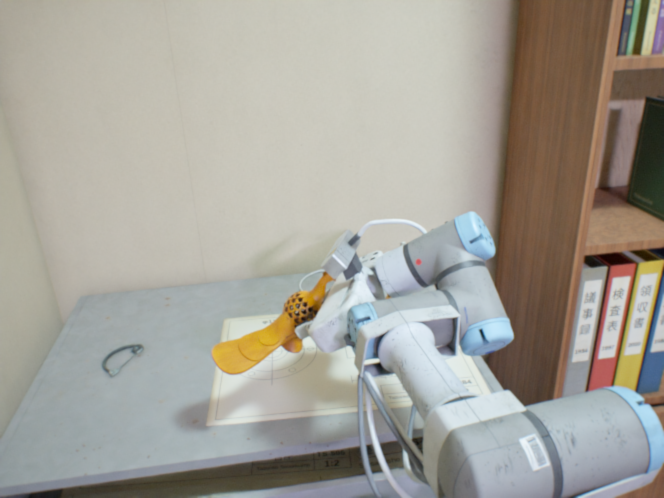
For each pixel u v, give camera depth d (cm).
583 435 42.5
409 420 62.0
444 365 52.5
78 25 100.2
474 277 63.6
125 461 74.9
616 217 110.5
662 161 106.1
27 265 107.6
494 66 114.8
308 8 105.0
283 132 113.6
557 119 99.8
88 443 78.3
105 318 110.2
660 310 108.8
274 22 105.0
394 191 122.5
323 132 114.9
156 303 115.0
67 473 73.3
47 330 114.1
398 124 116.6
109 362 96.2
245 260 123.7
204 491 80.7
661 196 107.3
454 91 115.6
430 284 69.1
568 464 41.5
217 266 123.2
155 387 89.4
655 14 86.2
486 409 45.1
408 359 53.9
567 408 44.4
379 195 122.3
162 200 115.4
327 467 83.9
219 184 115.9
